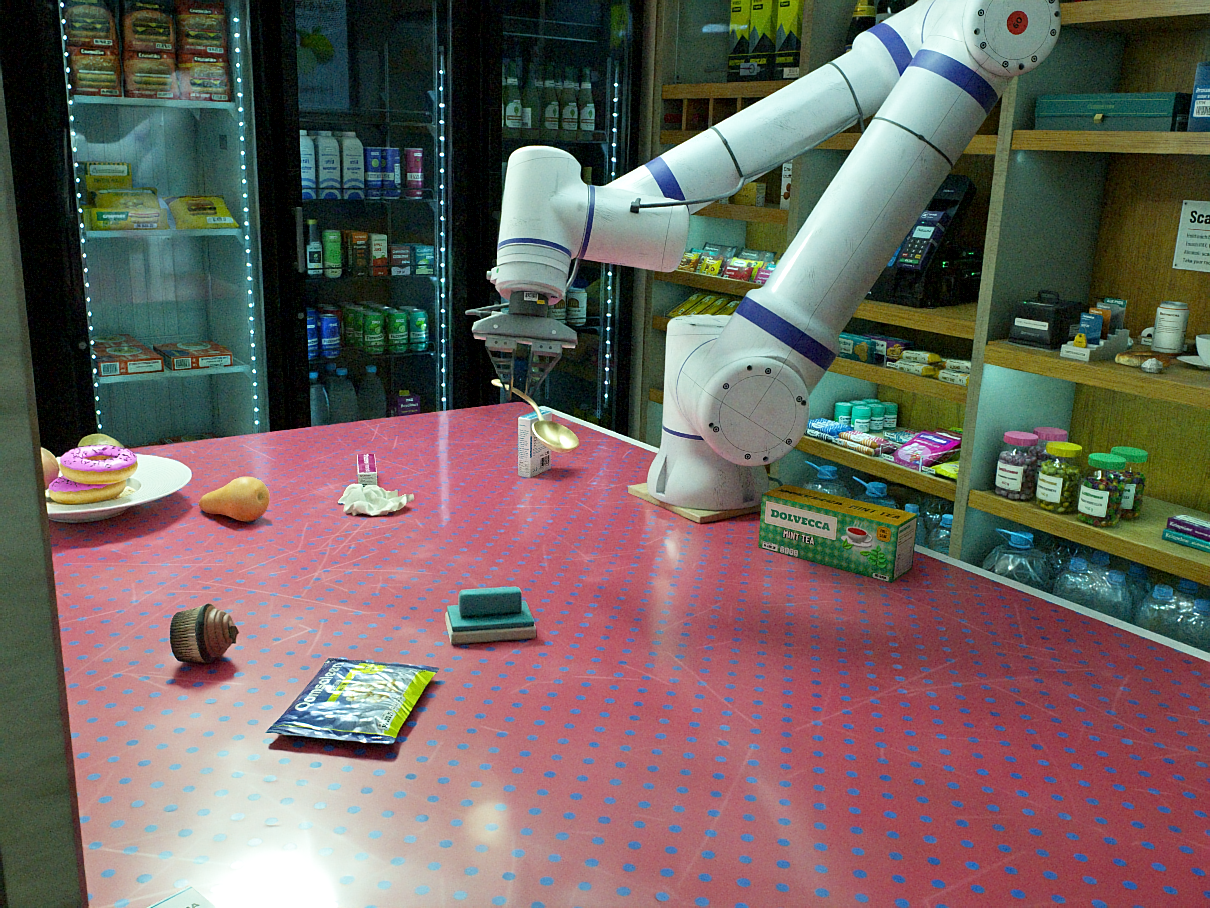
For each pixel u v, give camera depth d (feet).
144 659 4.075
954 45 4.947
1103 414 9.575
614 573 5.033
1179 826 3.255
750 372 5.073
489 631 4.287
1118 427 9.477
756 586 4.936
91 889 2.837
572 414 13.487
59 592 4.636
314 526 5.512
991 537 9.574
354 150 10.615
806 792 3.367
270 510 5.725
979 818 3.263
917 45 5.336
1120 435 9.471
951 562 5.330
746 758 3.544
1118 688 4.093
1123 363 8.033
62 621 4.366
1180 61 8.677
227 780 3.333
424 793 3.299
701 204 5.507
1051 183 8.904
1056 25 4.883
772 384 5.103
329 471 6.419
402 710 3.667
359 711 3.607
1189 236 8.774
